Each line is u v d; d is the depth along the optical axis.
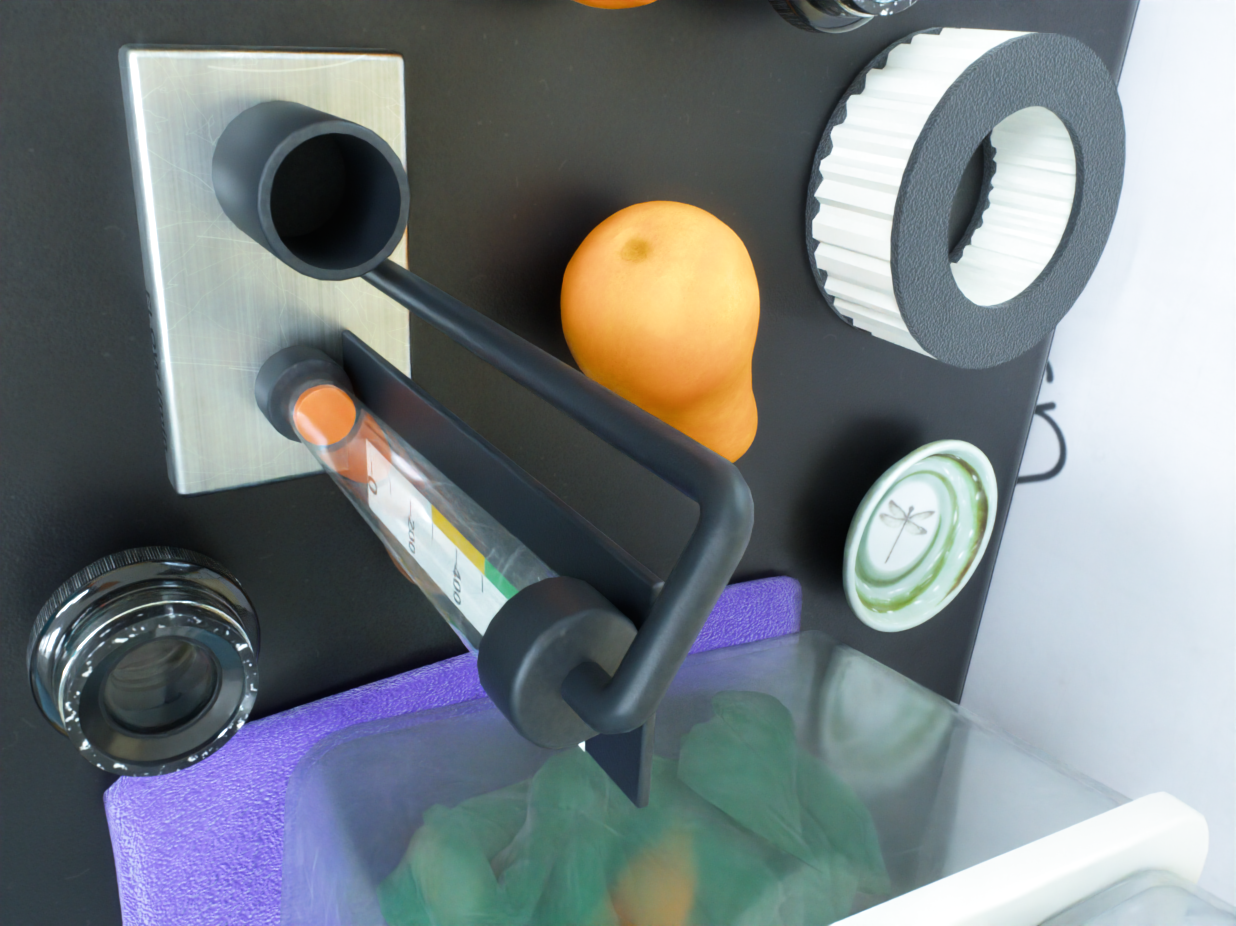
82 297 0.298
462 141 0.339
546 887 0.369
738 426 0.394
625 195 0.377
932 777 0.622
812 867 0.372
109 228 0.295
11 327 0.291
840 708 0.551
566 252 0.373
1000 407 0.533
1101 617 0.583
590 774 0.413
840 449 0.482
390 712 0.390
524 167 0.353
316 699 0.384
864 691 0.557
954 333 0.418
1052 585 0.608
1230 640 0.525
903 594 0.524
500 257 0.360
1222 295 0.512
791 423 0.460
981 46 0.389
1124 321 0.555
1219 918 0.544
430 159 0.336
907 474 0.498
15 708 0.328
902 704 0.580
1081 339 0.577
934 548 0.529
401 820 0.406
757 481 0.462
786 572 0.492
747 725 0.445
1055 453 0.597
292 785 0.376
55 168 0.283
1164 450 0.544
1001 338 0.434
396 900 0.374
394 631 0.391
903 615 0.518
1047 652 0.615
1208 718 0.538
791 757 0.443
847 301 0.436
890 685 0.567
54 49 0.274
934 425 0.511
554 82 0.348
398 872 0.380
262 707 0.373
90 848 0.358
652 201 0.355
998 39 0.386
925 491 0.511
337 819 0.390
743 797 0.400
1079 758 0.604
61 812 0.348
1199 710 0.542
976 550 0.527
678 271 0.331
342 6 0.306
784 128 0.403
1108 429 0.569
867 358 0.471
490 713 0.414
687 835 0.381
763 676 0.488
